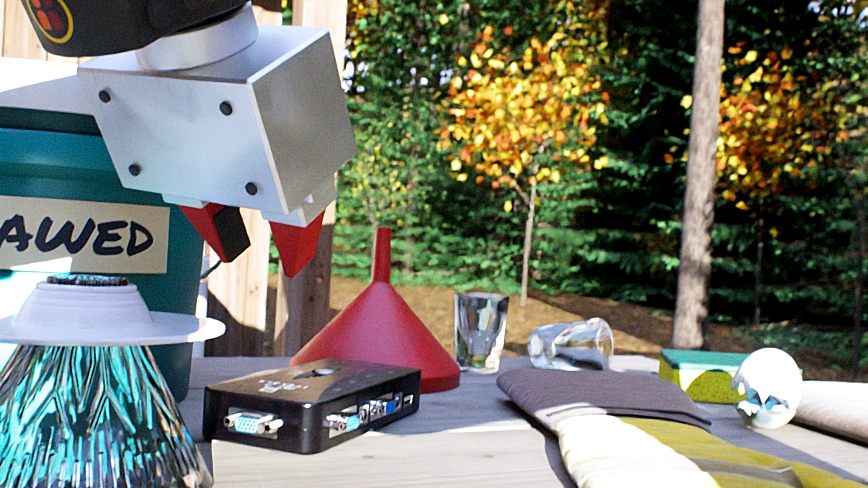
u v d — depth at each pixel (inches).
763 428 22.37
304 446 16.83
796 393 21.91
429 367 25.03
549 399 20.61
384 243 26.58
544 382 22.36
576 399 20.25
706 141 307.76
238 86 13.13
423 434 19.49
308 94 14.32
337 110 15.11
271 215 15.50
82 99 17.84
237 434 17.39
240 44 14.12
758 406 23.30
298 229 15.57
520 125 501.15
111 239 18.80
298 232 15.62
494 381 27.63
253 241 106.60
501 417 21.94
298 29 14.70
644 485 14.29
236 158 14.14
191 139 14.44
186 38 13.58
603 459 15.63
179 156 14.88
